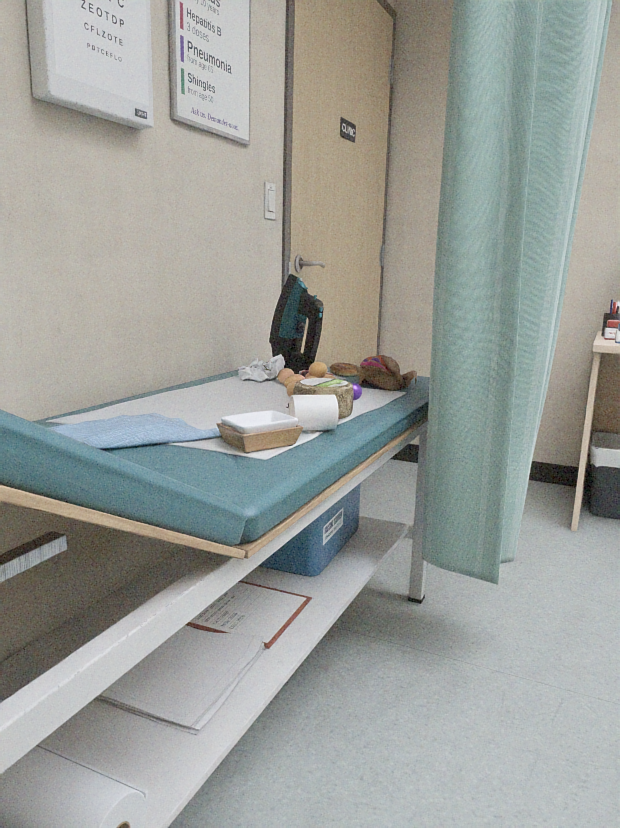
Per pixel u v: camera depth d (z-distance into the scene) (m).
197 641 1.303
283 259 2.286
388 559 2.267
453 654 1.718
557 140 1.327
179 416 1.353
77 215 1.412
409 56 3.009
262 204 2.121
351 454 1.189
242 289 2.072
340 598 1.500
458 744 1.393
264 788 1.263
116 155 1.497
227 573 0.866
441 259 1.357
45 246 1.344
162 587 1.529
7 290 1.273
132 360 1.633
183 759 1.002
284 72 2.147
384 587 2.068
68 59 1.277
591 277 2.871
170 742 1.037
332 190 2.579
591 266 2.862
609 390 2.877
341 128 2.578
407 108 3.059
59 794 0.801
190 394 1.579
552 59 1.292
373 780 1.290
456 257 1.335
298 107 2.239
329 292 2.674
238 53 1.867
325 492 1.096
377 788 1.270
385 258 3.248
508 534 1.531
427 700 1.533
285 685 1.574
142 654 0.715
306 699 1.525
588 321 2.912
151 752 1.015
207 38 1.728
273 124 2.123
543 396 1.644
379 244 3.154
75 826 0.770
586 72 1.295
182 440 1.152
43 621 1.466
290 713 1.476
